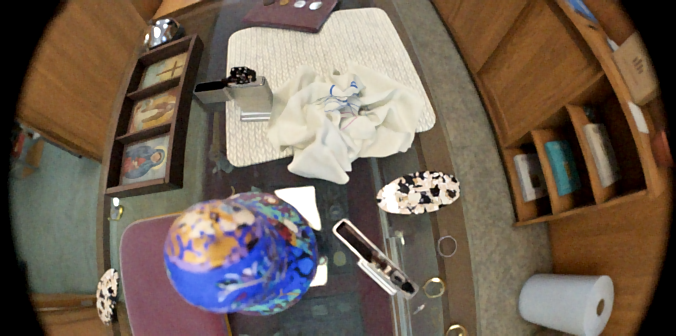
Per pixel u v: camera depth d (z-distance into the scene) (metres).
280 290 0.144
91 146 0.917
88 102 0.873
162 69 0.295
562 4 0.498
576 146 0.860
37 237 1.037
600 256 0.714
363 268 0.230
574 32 0.529
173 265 0.093
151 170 0.252
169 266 0.095
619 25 0.391
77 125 0.801
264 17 0.305
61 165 1.228
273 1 0.317
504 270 1.088
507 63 1.020
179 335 0.194
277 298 0.148
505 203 1.184
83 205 1.146
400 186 0.242
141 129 0.268
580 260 0.855
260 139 0.265
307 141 0.235
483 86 1.279
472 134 1.288
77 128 0.803
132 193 0.237
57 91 0.611
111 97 1.080
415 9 1.574
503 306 1.035
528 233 1.137
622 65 0.386
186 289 0.093
